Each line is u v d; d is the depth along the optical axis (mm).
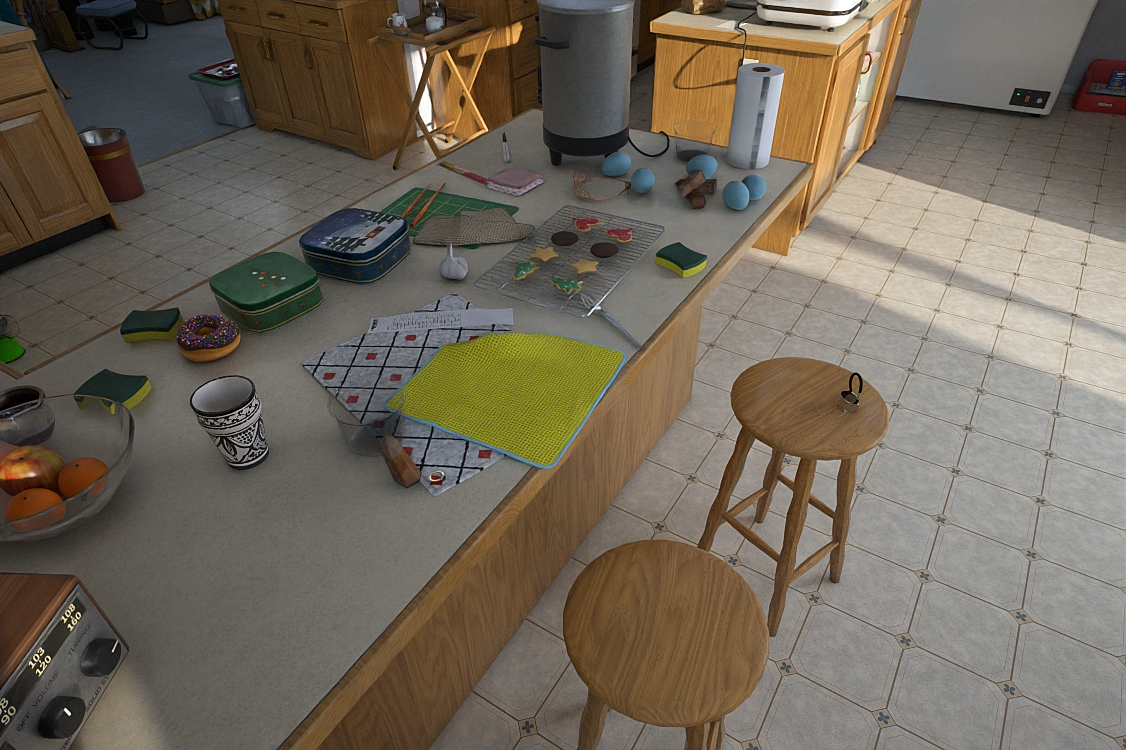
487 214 1705
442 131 4594
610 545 2086
